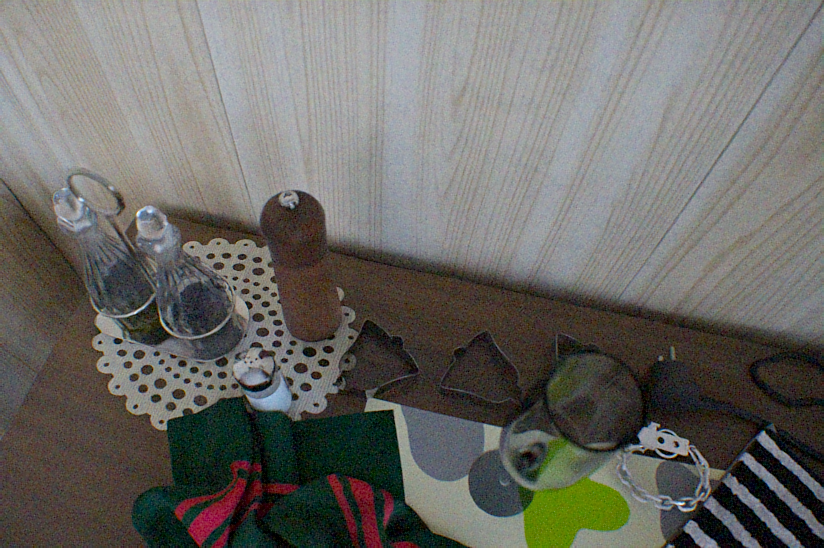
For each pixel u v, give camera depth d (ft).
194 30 1.226
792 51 0.905
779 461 1.366
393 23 1.101
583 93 1.129
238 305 1.624
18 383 2.412
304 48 1.208
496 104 1.217
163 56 1.318
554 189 1.399
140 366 1.513
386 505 1.224
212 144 1.578
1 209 2.115
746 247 1.380
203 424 1.411
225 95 1.393
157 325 1.571
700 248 1.435
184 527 1.255
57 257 2.553
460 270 1.826
